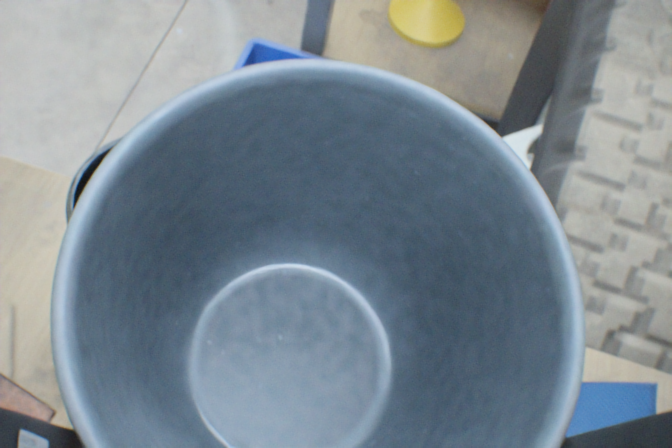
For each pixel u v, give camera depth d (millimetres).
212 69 1729
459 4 1665
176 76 1704
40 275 504
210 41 1772
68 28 1735
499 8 1676
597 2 775
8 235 516
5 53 1672
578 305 156
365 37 1574
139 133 153
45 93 1631
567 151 707
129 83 1675
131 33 1752
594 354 529
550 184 702
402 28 1580
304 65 162
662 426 109
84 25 1746
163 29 1772
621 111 694
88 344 150
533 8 1691
